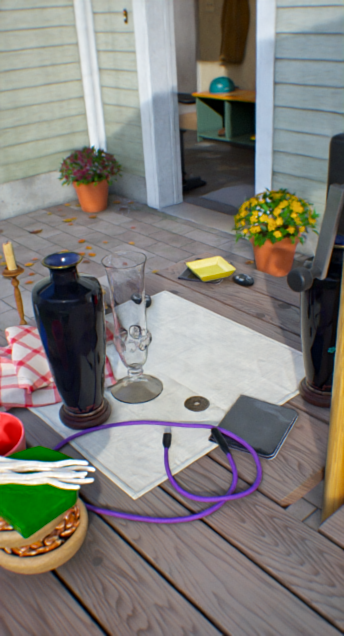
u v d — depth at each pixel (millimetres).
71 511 700
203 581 661
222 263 1381
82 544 714
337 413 720
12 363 1041
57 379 865
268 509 747
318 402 916
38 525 610
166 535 720
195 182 4558
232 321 1173
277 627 608
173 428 895
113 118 4214
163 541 712
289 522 727
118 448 861
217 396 956
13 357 1025
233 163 5181
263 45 3039
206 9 5797
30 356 1026
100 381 882
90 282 821
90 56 4147
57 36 3969
